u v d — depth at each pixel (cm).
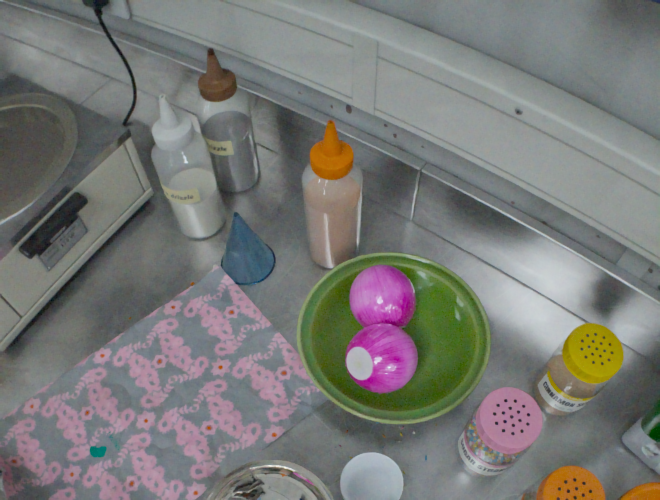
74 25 78.9
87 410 64.2
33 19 83.6
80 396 64.9
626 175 45.4
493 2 43.6
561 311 69.4
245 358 66.7
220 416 64.0
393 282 60.6
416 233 73.7
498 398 52.3
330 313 66.0
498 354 67.1
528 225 62.2
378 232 73.7
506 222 63.7
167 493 60.7
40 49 91.3
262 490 44.9
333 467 62.0
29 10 81.7
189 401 64.7
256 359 66.7
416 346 66.0
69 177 60.7
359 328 66.8
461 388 61.1
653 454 61.1
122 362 66.5
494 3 43.6
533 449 62.7
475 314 64.5
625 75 42.0
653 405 53.3
